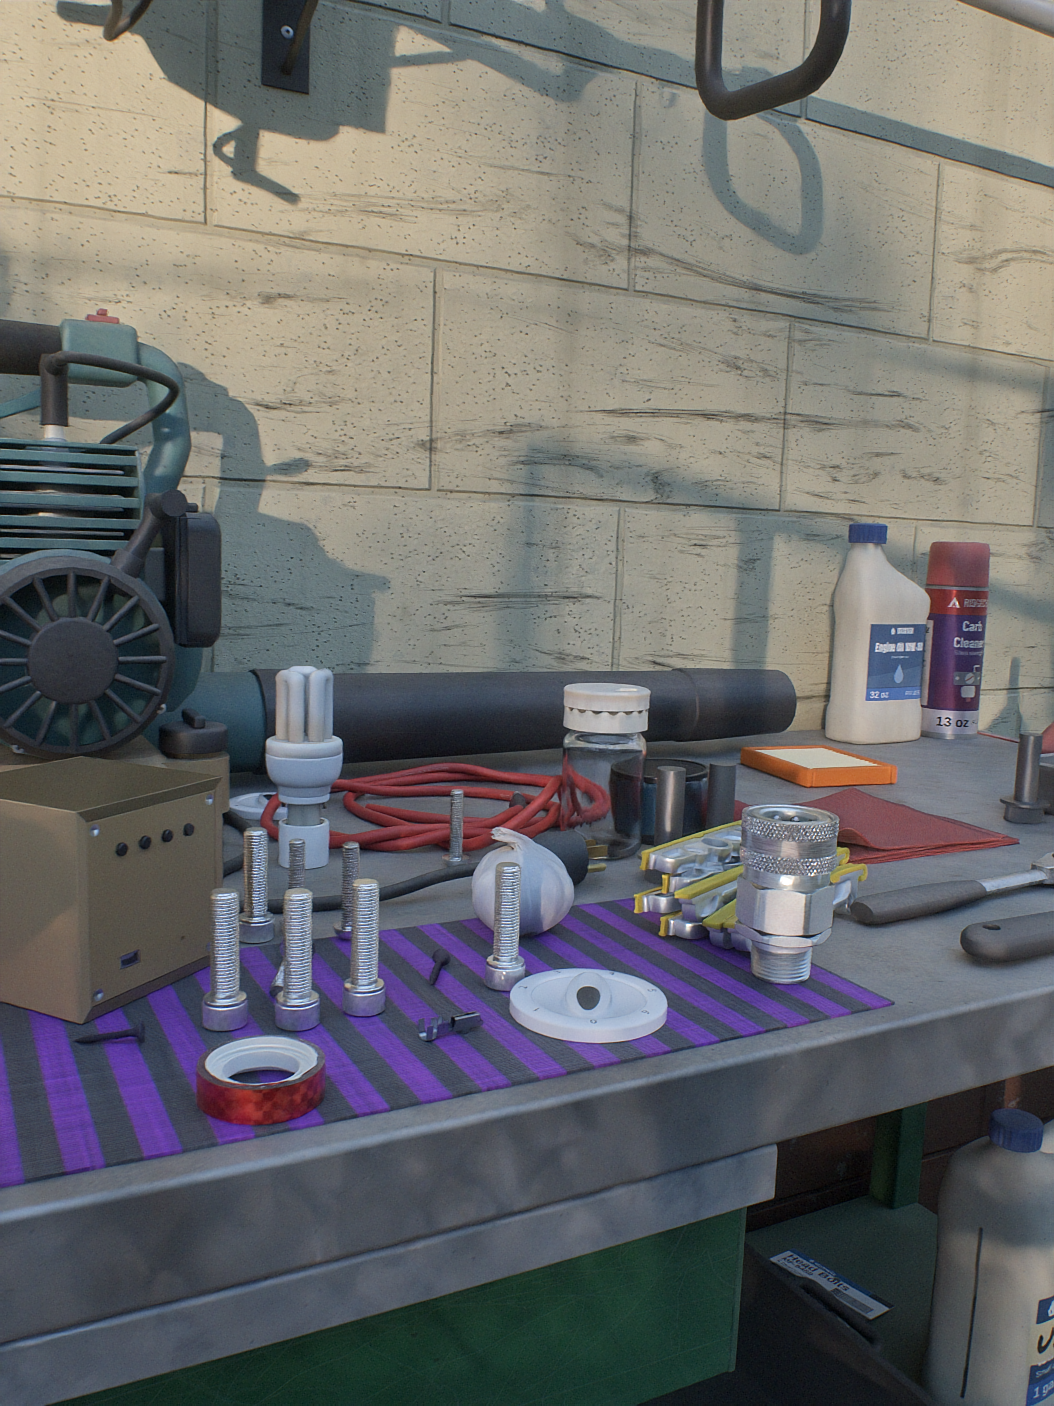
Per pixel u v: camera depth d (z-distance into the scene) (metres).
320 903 0.587
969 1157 1.014
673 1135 0.420
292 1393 0.401
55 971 0.439
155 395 0.826
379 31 0.969
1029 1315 0.967
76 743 0.665
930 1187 1.495
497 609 1.092
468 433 1.055
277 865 0.671
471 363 1.048
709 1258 0.485
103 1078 0.394
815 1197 1.397
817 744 1.179
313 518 0.999
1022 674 1.446
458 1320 0.429
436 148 1.006
